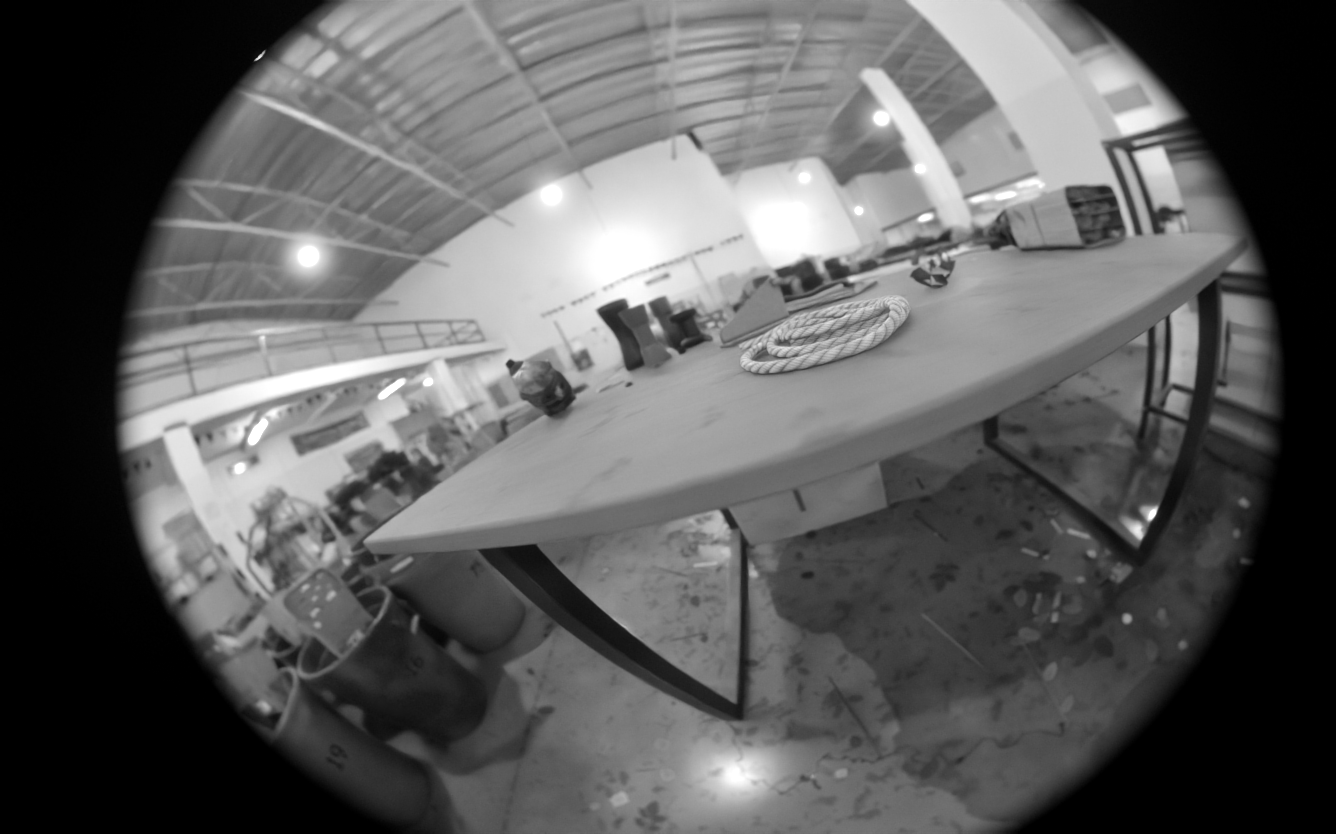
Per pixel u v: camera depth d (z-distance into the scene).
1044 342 0.102
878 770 0.206
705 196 9.293
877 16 3.002
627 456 0.189
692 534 1.202
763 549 0.979
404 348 9.776
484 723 0.441
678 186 9.134
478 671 0.666
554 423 0.454
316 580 0.331
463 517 0.185
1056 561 0.407
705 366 0.412
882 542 0.790
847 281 0.693
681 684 0.355
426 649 0.498
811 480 0.124
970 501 0.749
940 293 0.306
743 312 0.538
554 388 0.491
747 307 0.540
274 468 3.093
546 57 3.446
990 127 8.231
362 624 0.371
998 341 0.128
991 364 0.111
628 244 9.597
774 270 10.253
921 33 3.355
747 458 0.130
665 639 0.726
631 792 0.257
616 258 9.697
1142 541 0.228
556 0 1.896
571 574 1.172
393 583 0.603
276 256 3.508
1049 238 0.303
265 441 3.034
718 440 0.160
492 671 0.668
